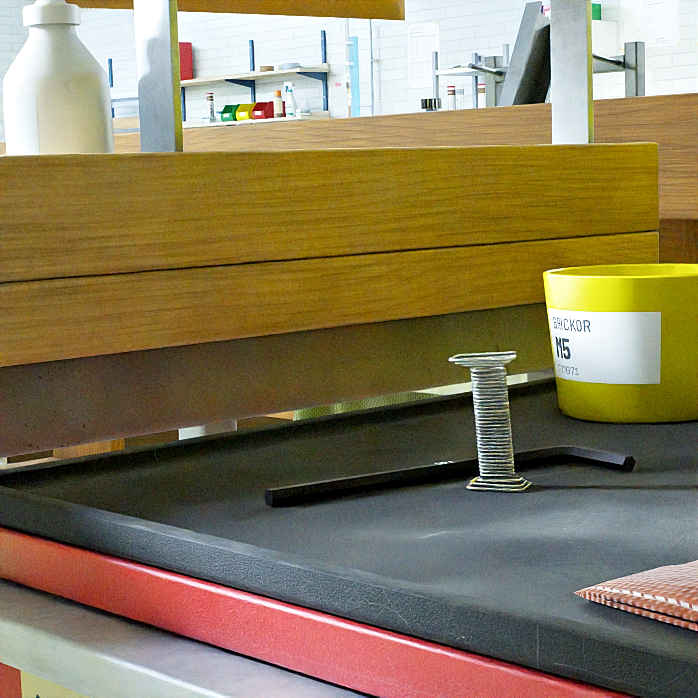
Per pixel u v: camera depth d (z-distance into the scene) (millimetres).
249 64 12377
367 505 598
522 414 805
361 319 920
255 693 473
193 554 517
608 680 394
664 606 430
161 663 506
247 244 861
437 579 486
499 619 419
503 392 615
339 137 1579
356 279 916
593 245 1055
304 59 11901
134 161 809
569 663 402
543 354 1074
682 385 757
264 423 2853
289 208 879
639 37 9649
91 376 835
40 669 548
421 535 546
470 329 1025
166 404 868
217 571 508
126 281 810
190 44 12818
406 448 718
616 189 1068
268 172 868
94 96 838
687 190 1282
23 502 593
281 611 486
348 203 908
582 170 1043
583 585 474
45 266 778
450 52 10805
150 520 584
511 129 1413
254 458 705
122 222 807
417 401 806
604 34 9675
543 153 1017
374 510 589
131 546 543
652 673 383
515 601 459
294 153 879
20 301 770
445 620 434
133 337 815
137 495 632
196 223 838
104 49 13793
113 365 844
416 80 11065
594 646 396
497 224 992
